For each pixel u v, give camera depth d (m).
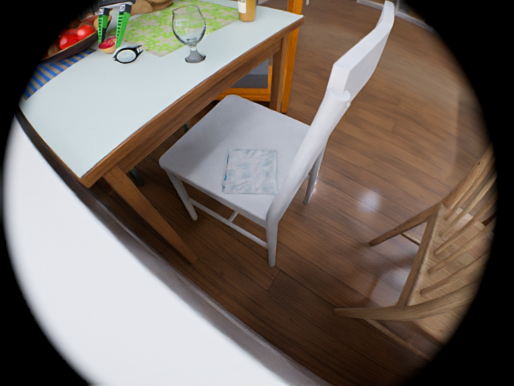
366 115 1.463
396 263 0.949
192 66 0.453
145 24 0.602
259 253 0.990
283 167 0.670
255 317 0.856
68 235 0.231
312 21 2.336
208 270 0.954
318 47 1.978
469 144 1.338
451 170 1.218
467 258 0.508
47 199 0.256
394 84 1.674
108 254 0.220
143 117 0.370
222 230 1.049
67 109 0.396
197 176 0.658
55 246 0.224
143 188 1.179
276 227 0.608
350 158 1.265
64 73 0.479
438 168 1.226
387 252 0.977
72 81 0.452
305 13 2.479
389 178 1.190
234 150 0.700
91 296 0.198
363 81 0.296
